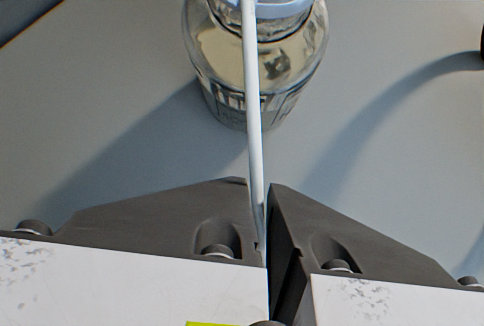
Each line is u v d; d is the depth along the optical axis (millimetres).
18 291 51
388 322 71
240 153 314
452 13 349
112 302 56
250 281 67
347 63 329
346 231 104
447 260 371
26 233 62
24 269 54
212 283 64
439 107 354
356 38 329
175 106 297
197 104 301
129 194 294
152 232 75
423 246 364
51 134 275
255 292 66
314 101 325
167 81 293
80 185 284
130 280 59
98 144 285
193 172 306
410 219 358
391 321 71
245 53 105
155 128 295
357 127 337
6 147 267
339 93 330
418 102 349
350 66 330
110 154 288
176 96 296
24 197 274
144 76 289
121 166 291
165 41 290
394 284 78
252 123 111
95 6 273
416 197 357
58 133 276
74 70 274
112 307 55
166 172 300
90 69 278
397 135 347
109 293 56
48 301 52
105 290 56
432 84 350
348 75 330
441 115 356
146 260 63
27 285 52
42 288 53
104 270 59
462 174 367
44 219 279
